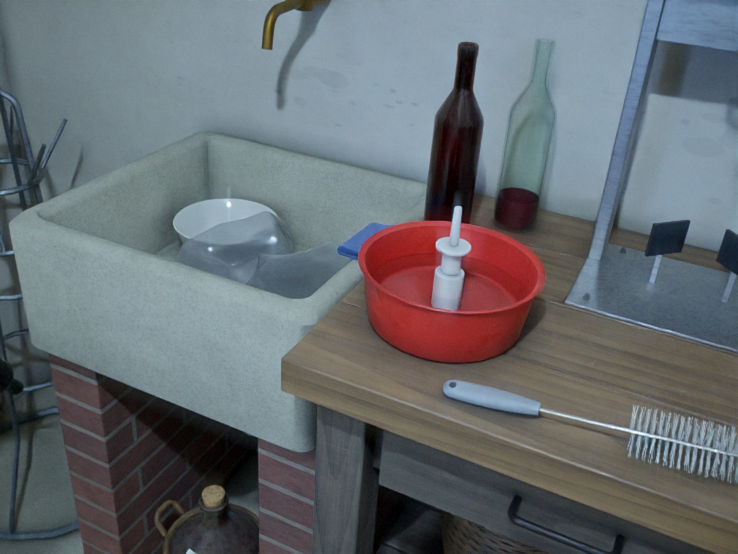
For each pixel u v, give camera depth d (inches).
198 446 67.40
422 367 36.05
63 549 66.64
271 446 47.00
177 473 65.38
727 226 48.16
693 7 38.57
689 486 30.30
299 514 48.64
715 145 46.44
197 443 67.09
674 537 30.44
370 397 34.50
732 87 44.68
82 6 63.58
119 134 67.93
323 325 38.61
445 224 41.76
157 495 63.41
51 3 64.93
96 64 65.62
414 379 35.22
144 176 55.25
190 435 65.63
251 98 60.02
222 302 41.21
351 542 41.96
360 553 43.26
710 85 45.15
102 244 44.53
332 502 41.22
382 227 47.54
